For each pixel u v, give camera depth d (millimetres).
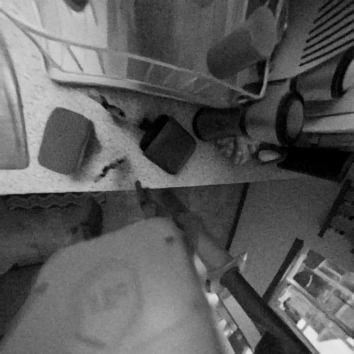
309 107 243
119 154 259
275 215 1406
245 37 160
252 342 1545
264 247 1508
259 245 1577
